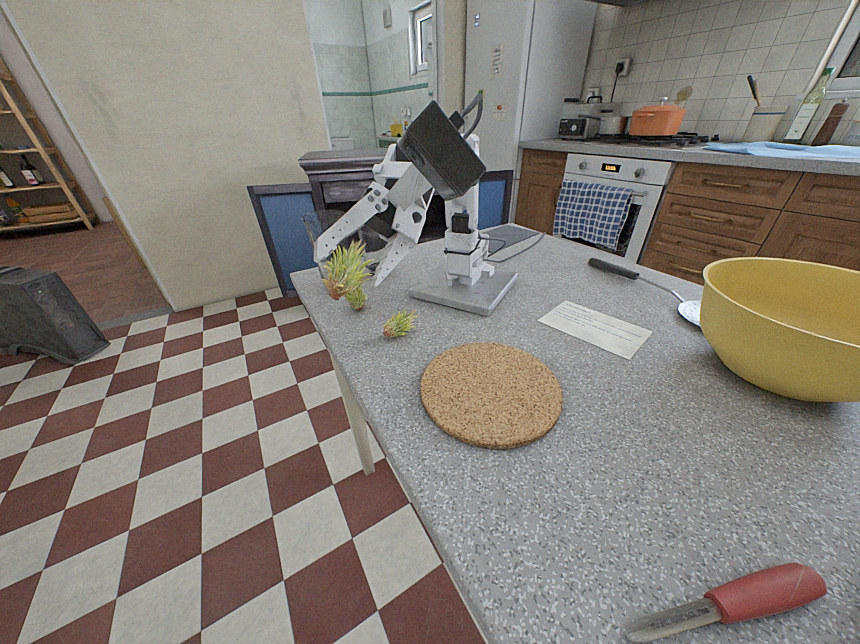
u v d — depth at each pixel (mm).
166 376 1623
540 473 317
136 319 2103
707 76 1743
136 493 1114
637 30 1942
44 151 3437
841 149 1196
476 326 538
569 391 408
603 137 1882
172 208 1907
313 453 1228
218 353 1772
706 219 1451
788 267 455
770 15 1497
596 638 217
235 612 838
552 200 2178
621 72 2046
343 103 4977
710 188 1441
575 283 661
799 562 250
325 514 1038
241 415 1396
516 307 587
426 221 2255
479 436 341
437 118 242
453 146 251
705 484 303
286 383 1557
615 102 2024
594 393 404
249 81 1822
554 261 760
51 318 1588
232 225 2105
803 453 327
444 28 2209
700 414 372
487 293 598
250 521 1026
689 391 403
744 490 298
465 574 249
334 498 1081
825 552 255
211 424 1359
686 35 1763
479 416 363
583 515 283
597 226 1831
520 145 2208
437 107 240
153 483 1143
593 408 384
